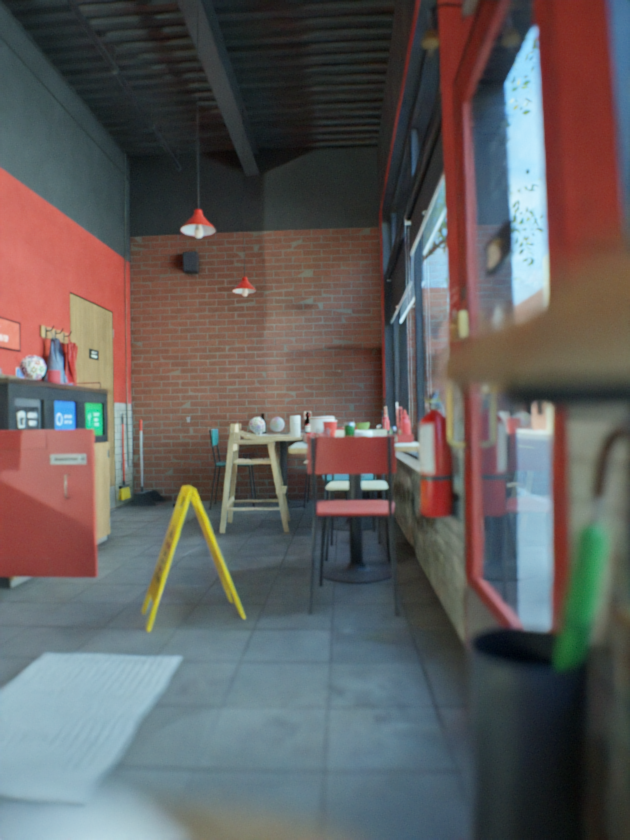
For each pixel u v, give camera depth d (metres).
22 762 1.418
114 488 5.874
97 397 4.140
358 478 3.232
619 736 0.911
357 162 6.290
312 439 2.575
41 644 2.234
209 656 2.117
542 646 1.051
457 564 2.280
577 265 0.261
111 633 2.358
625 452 0.897
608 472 0.848
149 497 6.077
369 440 2.556
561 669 0.874
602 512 0.979
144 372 6.398
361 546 3.241
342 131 5.891
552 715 0.871
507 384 0.515
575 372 0.428
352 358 6.291
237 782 1.353
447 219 2.337
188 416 6.377
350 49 4.534
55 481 2.945
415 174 3.462
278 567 3.417
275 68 4.815
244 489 6.346
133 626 2.441
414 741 1.519
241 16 4.114
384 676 1.924
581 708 0.889
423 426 2.206
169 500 6.390
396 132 4.257
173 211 6.387
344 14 4.171
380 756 1.453
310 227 6.315
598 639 0.995
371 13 4.163
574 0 1.013
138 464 6.403
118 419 6.024
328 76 4.947
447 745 1.496
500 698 0.901
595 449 1.006
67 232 4.910
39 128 4.420
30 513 2.951
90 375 5.356
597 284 0.240
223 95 4.724
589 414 1.028
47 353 4.556
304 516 5.237
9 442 2.951
